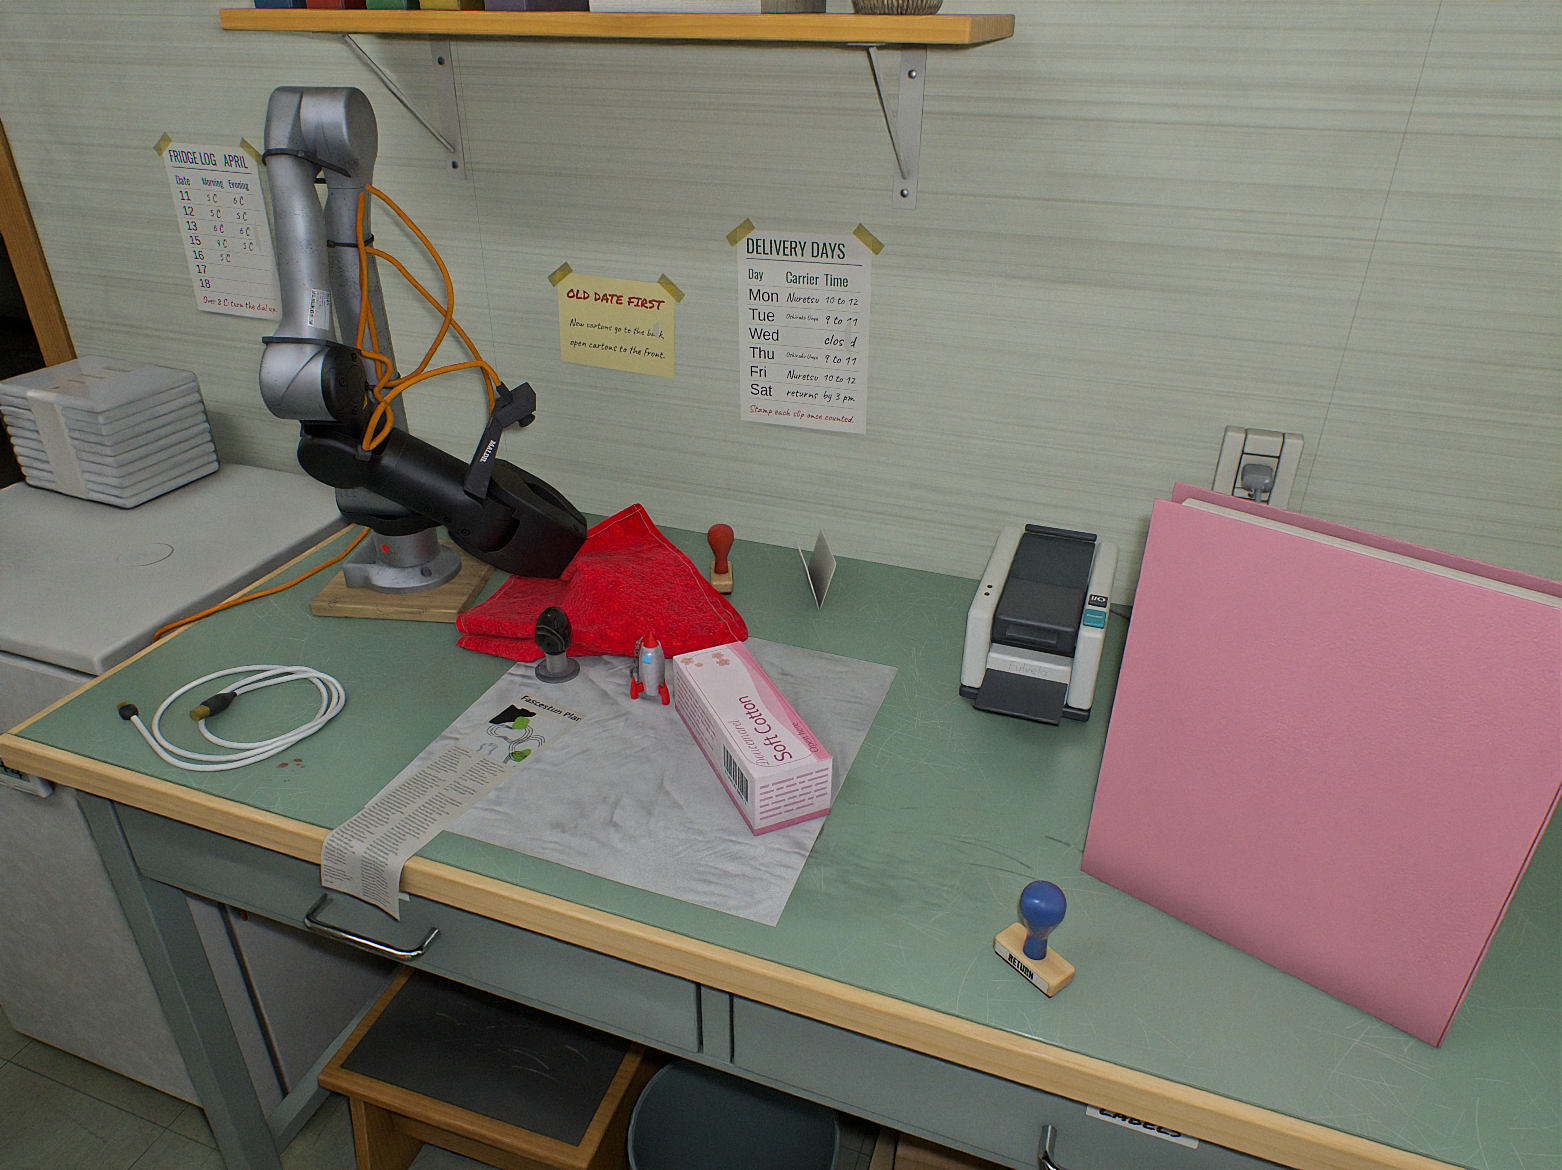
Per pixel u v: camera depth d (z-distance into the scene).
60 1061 1.549
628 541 1.125
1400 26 0.844
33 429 1.335
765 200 1.087
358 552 1.141
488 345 1.288
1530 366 0.919
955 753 0.913
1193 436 1.046
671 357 1.204
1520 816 0.572
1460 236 0.894
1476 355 0.930
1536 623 0.533
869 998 0.688
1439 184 0.883
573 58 1.090
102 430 1.281
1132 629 0.683
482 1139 1.208
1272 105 0.898
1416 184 0.888
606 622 1.019
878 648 1.060
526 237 1.203
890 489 1.188
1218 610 0.640
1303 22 0.865
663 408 1.243
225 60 1.234
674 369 1.209
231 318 1.412
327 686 0.996
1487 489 0.976
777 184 1.076
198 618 1.100
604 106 1.101
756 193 1.087
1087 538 1.052
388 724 0.944
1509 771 0.568
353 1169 1.408
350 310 0.992
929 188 1.026
